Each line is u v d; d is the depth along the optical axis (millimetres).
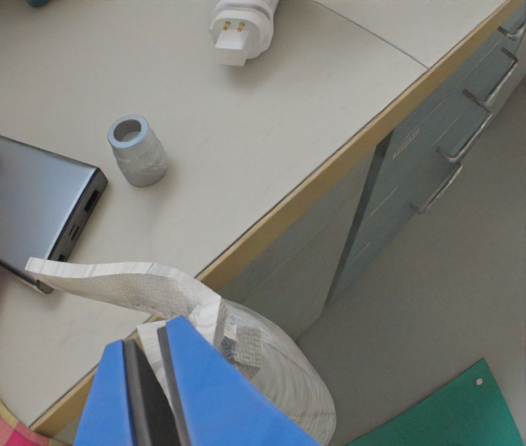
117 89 239
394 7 266
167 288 89
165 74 242
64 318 179
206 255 191
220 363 58
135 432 51
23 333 176
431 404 938
